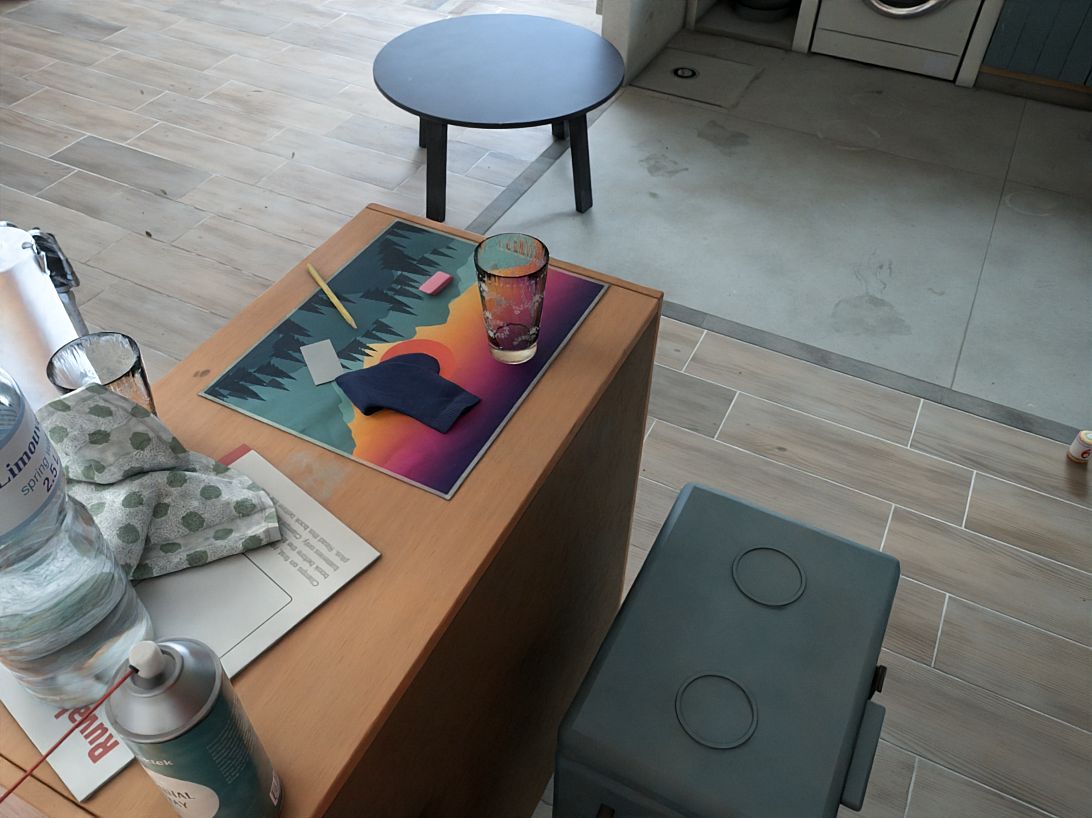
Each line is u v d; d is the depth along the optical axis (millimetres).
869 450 2188
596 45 2897
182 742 509
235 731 551
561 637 1232
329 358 997
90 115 3349
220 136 3248
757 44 3881
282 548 812
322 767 674
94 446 793
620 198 2986
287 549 811
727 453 2175
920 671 1768
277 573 793
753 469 2139
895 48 3639
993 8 3384
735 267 2718
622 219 2896
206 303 2561
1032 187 3069
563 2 4192
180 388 964
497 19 3037
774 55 3803
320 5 4128
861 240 2829
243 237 2797
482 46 2880
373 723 700
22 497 552
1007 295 2636
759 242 2814
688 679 1001
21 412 544
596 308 1071
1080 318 2564
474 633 859
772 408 2287
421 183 3037
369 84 3561
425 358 998
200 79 3573
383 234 1173
